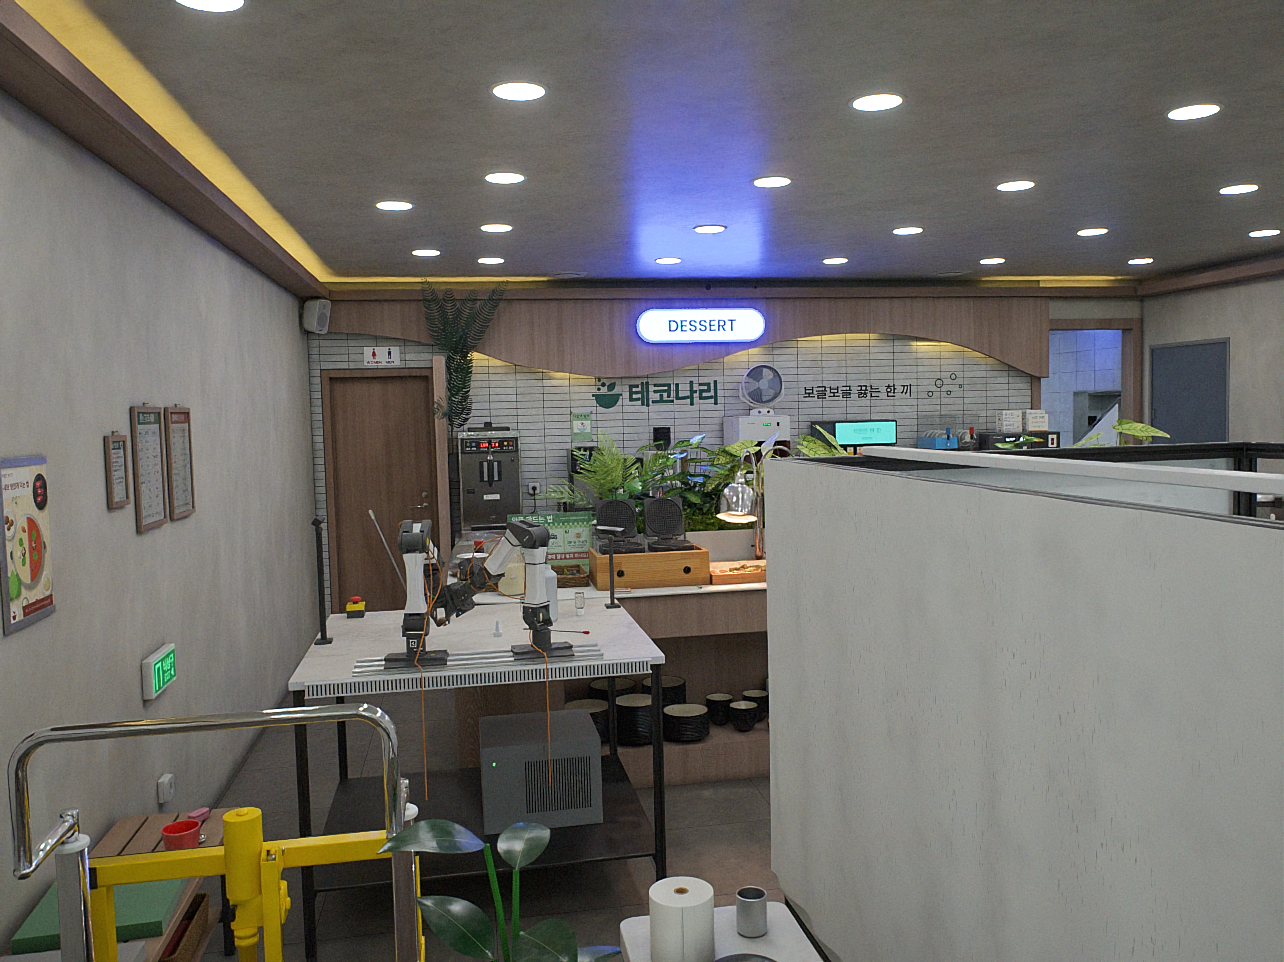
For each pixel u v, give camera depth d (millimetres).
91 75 2814
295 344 7323
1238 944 756
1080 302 9059
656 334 8175
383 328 7860
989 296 8713
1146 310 9109
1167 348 8871
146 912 2606
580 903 3594
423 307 7905
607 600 4400
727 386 8522
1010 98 3563
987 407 8956
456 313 7645
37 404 2864
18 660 2686
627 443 8397
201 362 4675
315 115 3554
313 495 7910
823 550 1581
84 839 1745
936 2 2691
